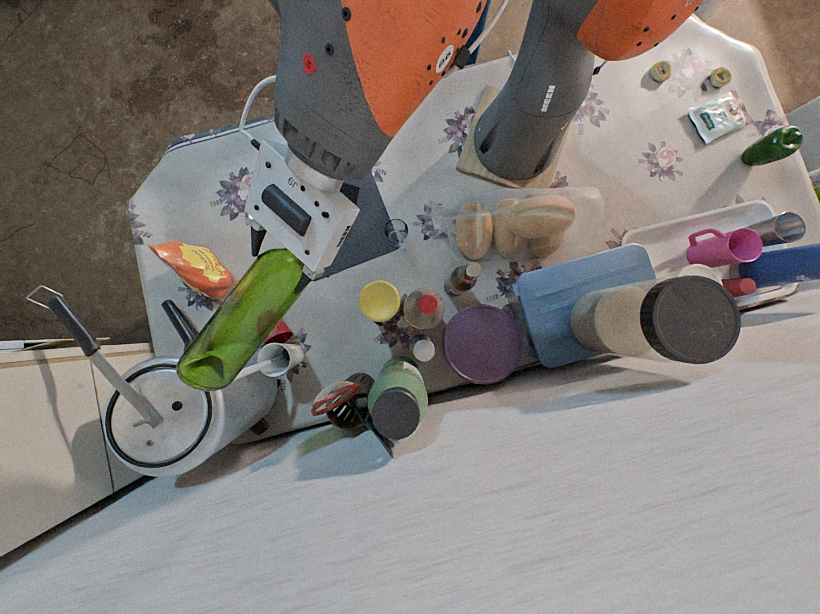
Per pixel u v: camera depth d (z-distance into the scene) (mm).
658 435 293
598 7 340
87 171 1549
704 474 226
